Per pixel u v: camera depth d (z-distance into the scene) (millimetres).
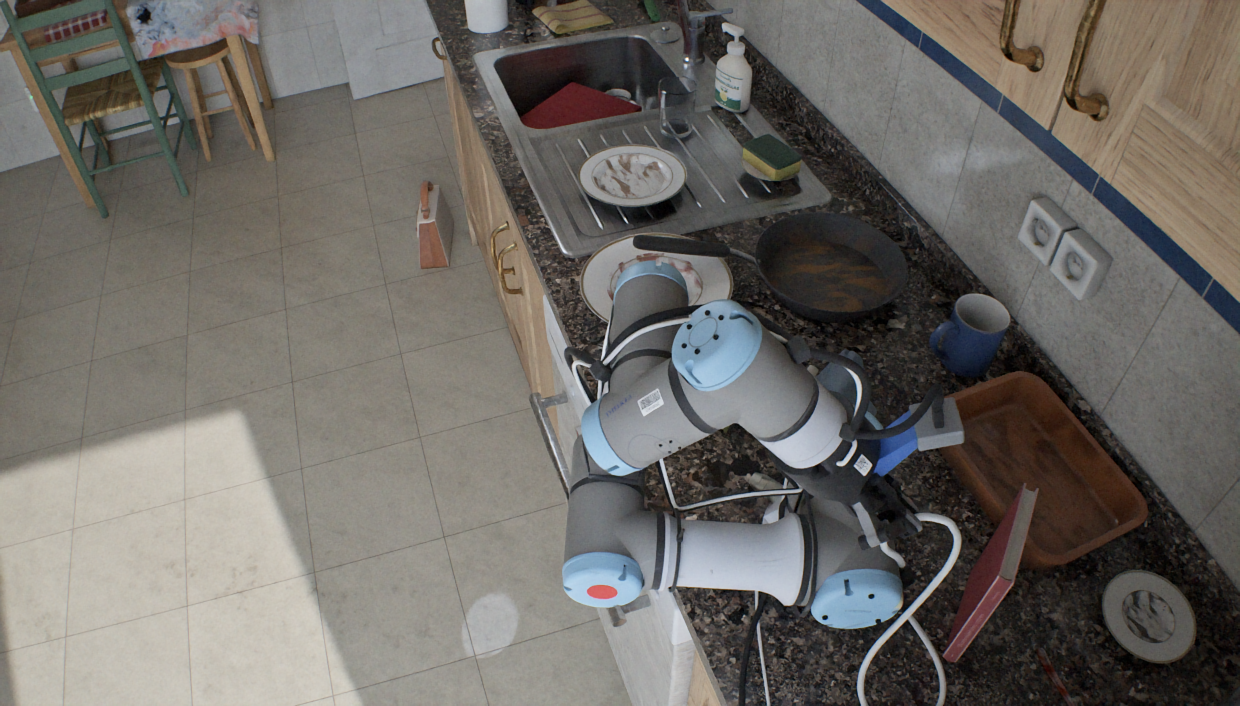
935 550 994
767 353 566
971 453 1084
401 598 1935
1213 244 493
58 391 2373
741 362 554
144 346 2500
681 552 775
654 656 1249
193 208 2989
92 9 2399
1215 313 845
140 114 3337
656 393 599
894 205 1396
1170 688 858
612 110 1812
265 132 3086
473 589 1953
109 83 2833
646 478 1071
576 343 1231
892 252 1315
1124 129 540
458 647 1854
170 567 1975
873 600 763
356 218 2914
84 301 2651
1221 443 875
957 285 1284
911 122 1314
